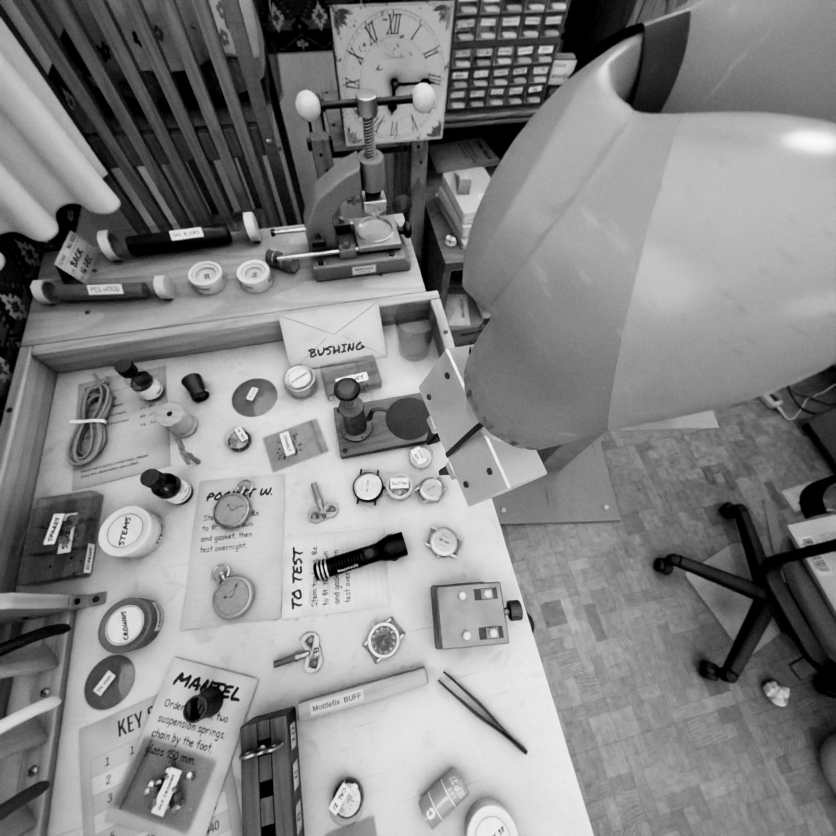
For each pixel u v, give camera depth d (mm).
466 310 1395
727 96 203
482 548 527
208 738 426
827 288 124
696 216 130
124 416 587
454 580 508
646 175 138
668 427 902
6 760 413
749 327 135
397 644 465
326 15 1040
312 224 583
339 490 553
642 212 137
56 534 474
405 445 577
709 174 130
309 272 657
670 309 141
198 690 444
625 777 1153
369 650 471
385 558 493
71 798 402
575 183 147
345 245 613
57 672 438
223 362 635
